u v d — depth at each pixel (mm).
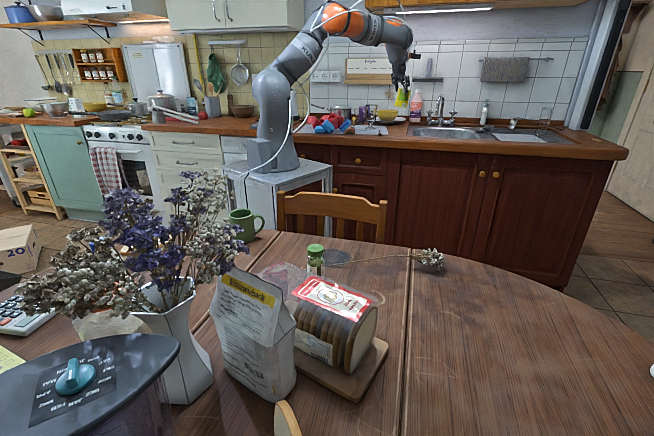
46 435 254
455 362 625
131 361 318
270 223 2329
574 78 1981
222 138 2147
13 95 3274
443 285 846
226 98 2653
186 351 543
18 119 2522
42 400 280
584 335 687
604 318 733
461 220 1876
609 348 655
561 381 587
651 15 3178
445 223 1904
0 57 3123
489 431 507
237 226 477
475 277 878
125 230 372
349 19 1370
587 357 635
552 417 527
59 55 2861
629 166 3261
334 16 1345
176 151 2289
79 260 446
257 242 1059
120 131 2370
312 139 1873
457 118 2241
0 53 3103
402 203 1928
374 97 2339
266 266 931
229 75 2567
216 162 2245
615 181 3449
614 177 3473
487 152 1648
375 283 856
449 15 2029
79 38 2806
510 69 1997
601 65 1809
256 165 1506
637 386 577
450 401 553
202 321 732
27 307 350
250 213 1068
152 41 2594
